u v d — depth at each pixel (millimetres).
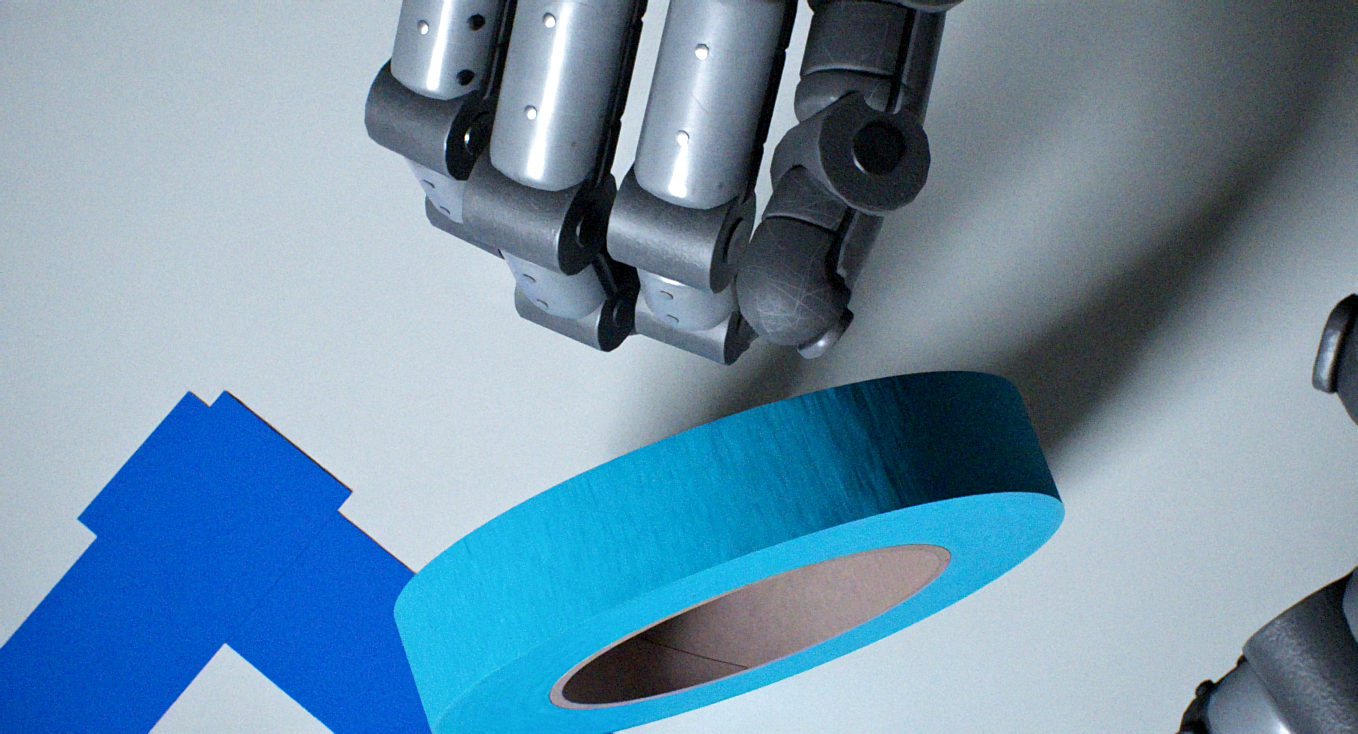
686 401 625
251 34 651
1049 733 603
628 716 585
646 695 572
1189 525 617
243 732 602
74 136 643
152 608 609
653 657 577
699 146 421
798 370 627
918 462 497
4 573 612
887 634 598
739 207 429
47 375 626
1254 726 298
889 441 496
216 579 611
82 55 649
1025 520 537
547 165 431
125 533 614
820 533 487
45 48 650
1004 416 521
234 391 625
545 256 436
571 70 425
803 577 582
